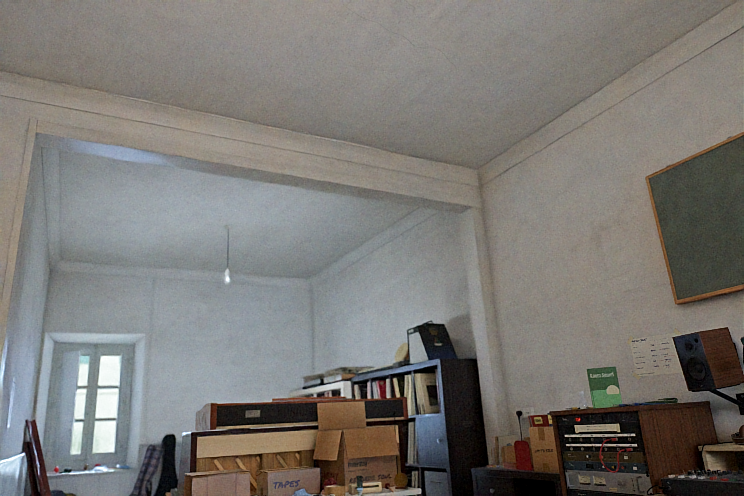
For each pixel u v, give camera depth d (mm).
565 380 3510
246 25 2677
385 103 3408
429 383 4285
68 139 3045
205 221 5148
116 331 6149
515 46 2944
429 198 4170
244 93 3221
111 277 6292
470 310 4428
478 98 3410
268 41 2798
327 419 3381
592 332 3363
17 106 2958
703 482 2056
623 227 3242
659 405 2480
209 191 4510
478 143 3975
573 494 2700
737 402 2530
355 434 3076
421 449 4125
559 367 3564
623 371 3146
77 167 3977
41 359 5720
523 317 3897
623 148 3294
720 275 2654
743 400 2559
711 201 2726
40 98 3015
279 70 3032
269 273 6999
